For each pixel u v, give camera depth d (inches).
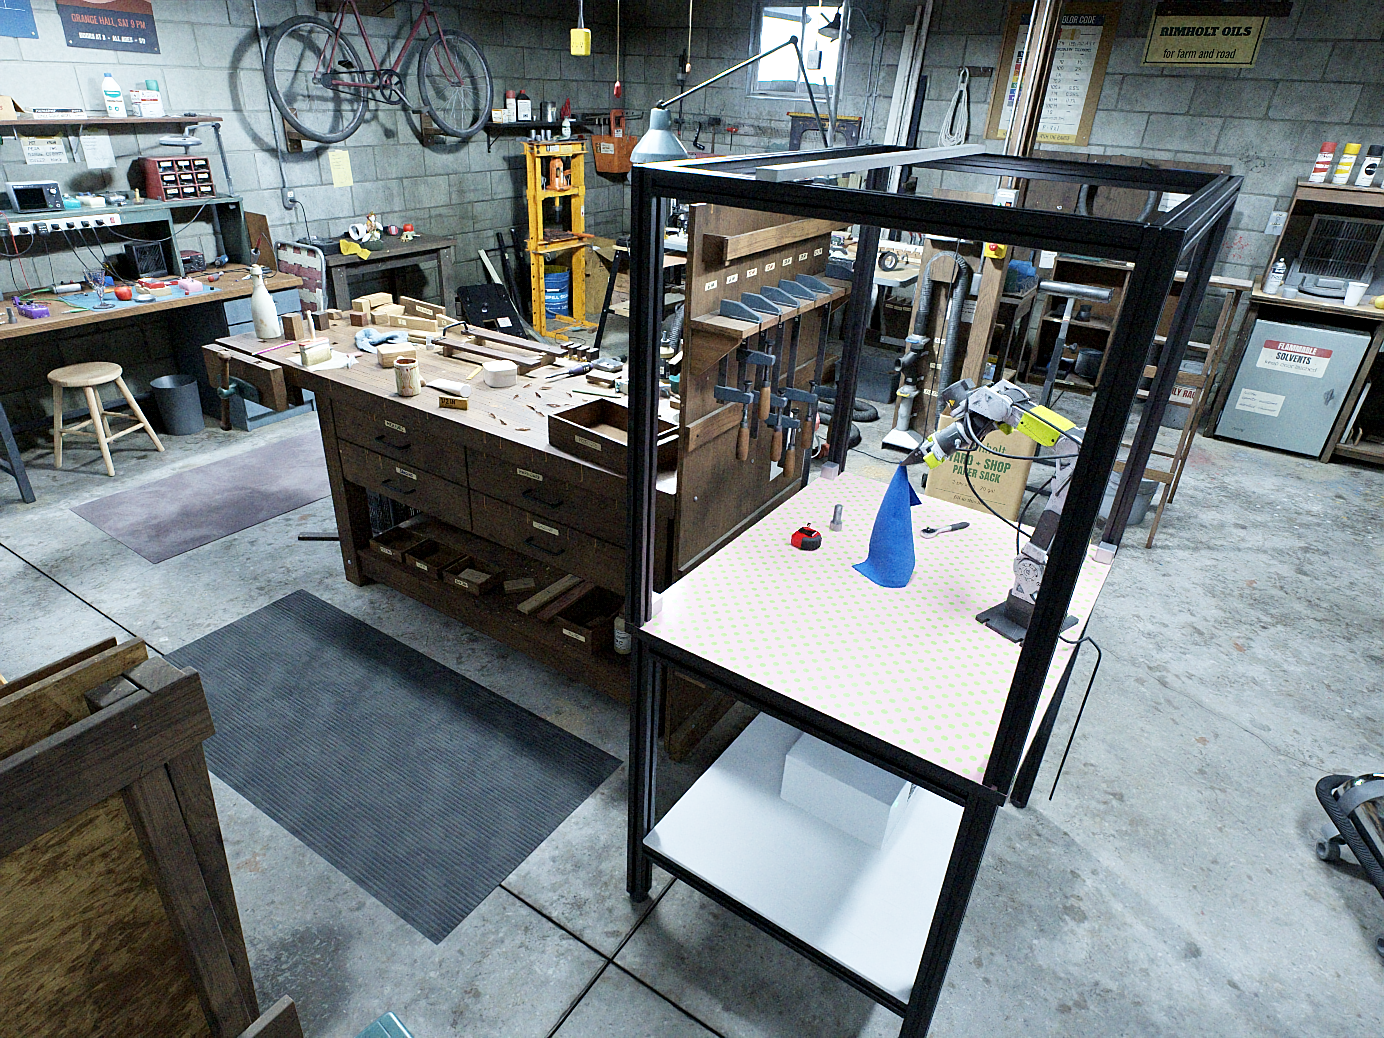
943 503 86.50
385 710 102.58
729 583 71.05
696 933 77.88
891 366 215.28
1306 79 184.85
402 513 147.23
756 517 96.95
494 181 243.24
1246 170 196.61
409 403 99.68
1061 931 79.76
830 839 76.72
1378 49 176.84
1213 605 132.38
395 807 89.36
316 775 92.75
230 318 164.62
